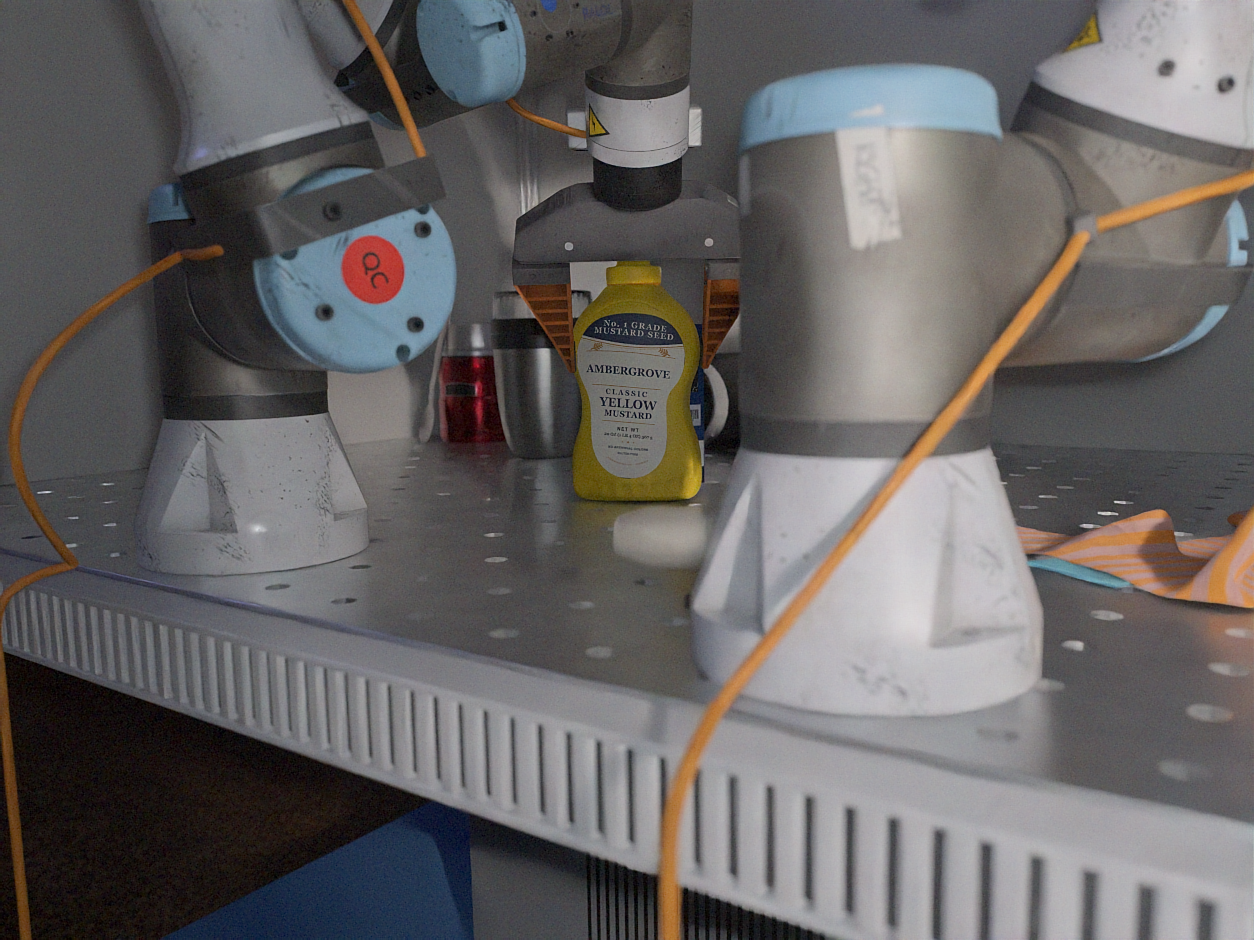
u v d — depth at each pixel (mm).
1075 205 370
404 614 466
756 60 1224
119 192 979
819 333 342
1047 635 418
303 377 578
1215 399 990
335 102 460
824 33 1172
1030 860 263
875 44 1140
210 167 443
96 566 576
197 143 445
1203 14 362
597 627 440
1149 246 390
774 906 304
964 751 305
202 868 1650
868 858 286
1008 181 354
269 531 552
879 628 332
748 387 371
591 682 374
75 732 2235
